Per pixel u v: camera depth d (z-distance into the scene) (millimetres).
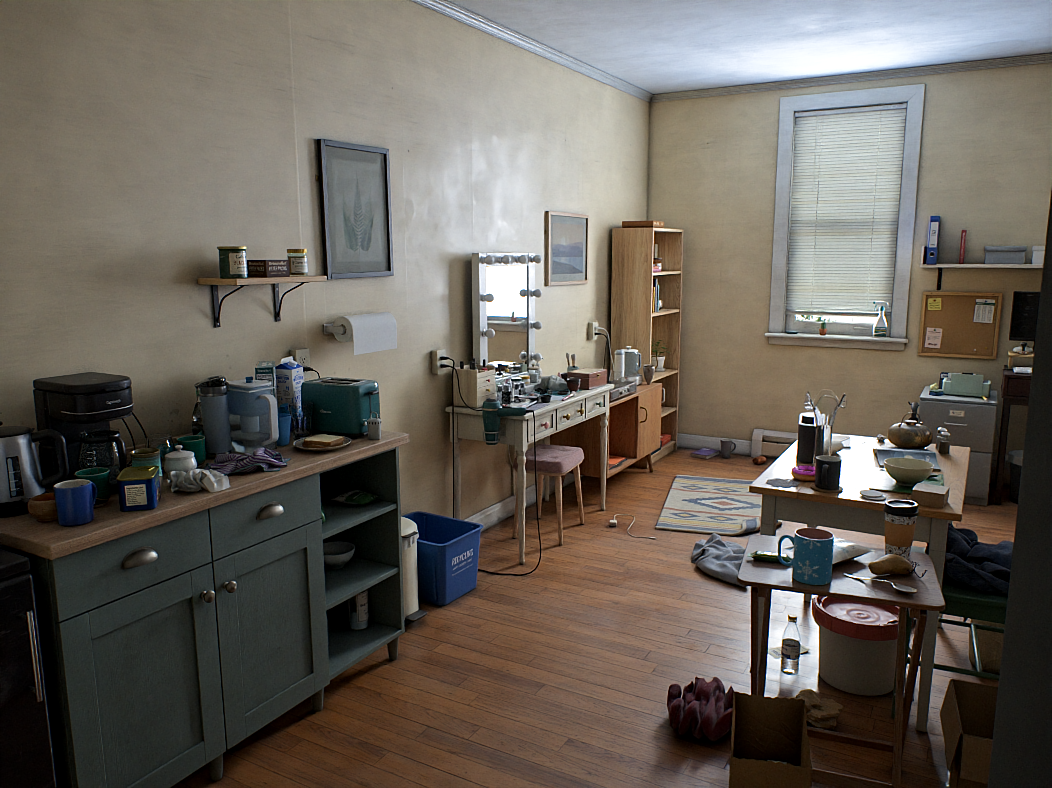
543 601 3563
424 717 2678
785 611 3452
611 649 3130
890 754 2469
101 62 2396
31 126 2239
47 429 2084
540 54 4594
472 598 3598
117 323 2509
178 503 2114
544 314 4911
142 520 2006
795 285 5775
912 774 2374
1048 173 4922
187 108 2659
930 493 2453
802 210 5671
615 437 5317
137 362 2579
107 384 2147
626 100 5696
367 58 3380
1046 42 4557
